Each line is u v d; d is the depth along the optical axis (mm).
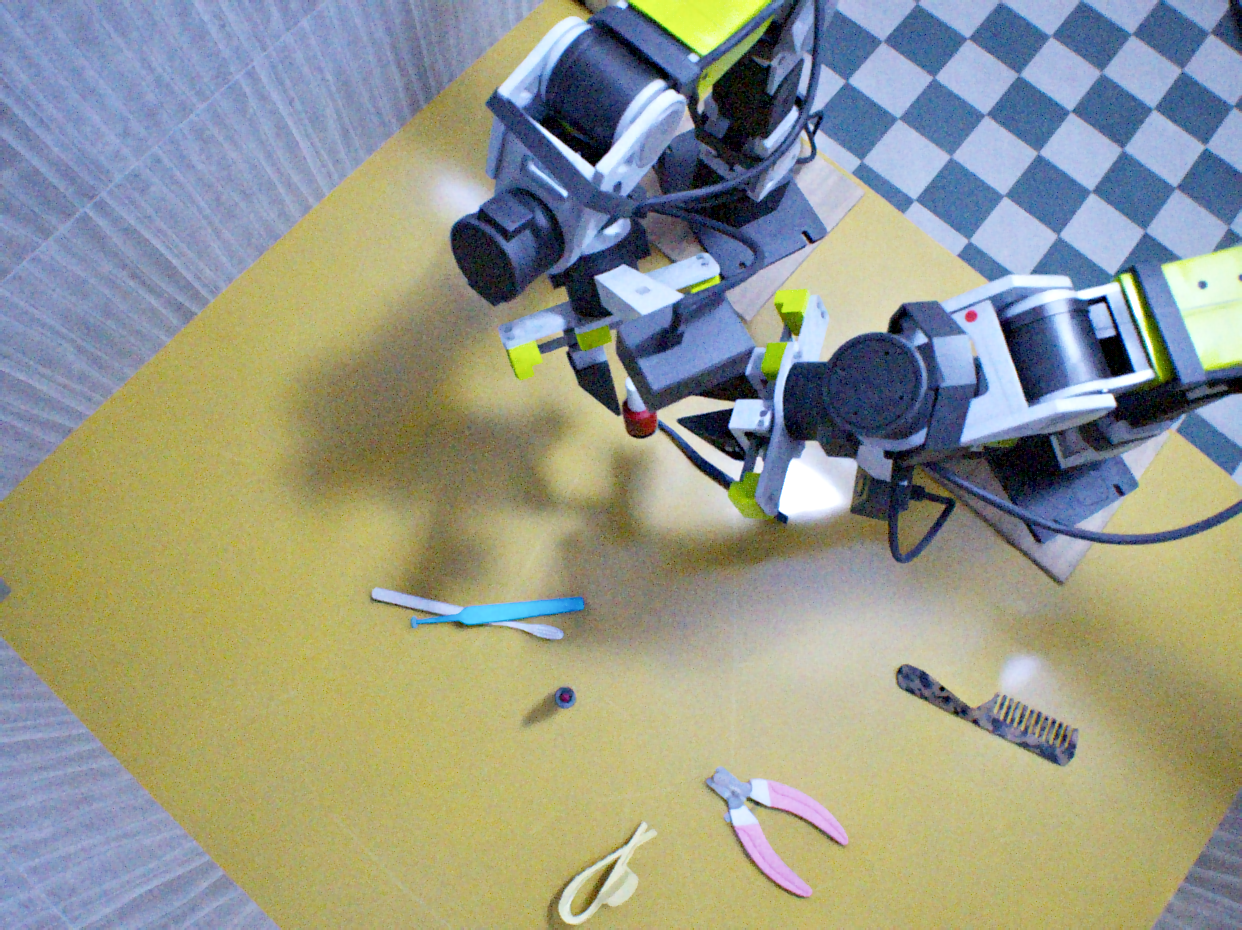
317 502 822
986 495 486
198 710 774
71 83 573
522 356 581
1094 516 839
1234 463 1757
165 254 764
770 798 766
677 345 458
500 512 827
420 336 865
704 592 816
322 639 793
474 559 815
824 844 768
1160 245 1868
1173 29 2007
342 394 848
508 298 507
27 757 658
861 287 895
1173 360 445
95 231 680
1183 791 789
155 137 663
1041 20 1995
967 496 839
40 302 684
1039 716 797
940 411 439
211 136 710
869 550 831
